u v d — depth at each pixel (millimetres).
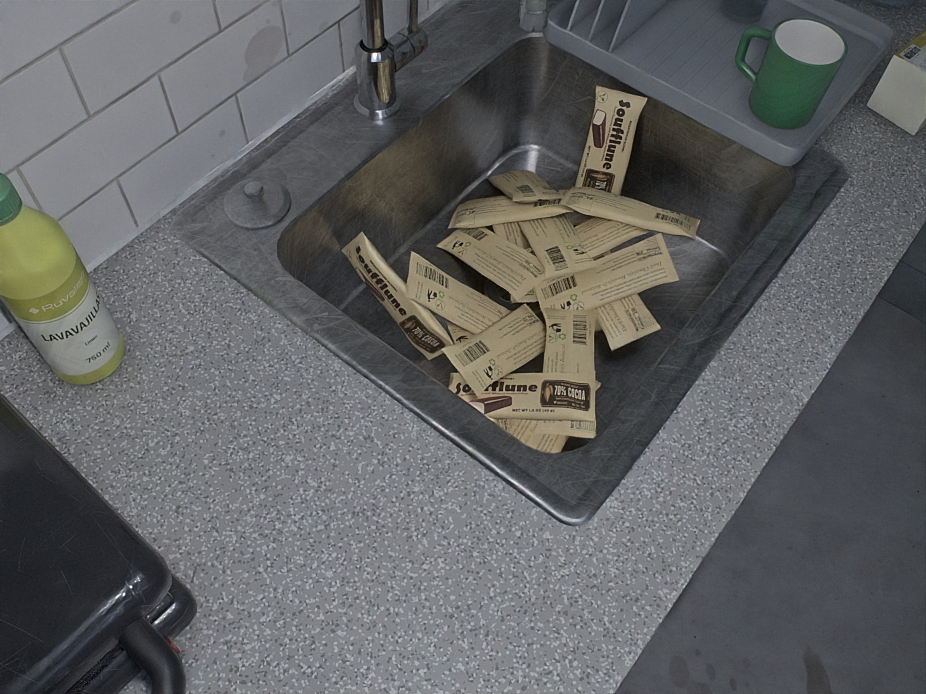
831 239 882
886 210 907
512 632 660
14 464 593
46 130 704
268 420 751
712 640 1542
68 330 693
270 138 933
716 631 1551
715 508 720
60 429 739
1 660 523
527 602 673
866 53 1033
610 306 994
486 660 649
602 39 1026
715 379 788
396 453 738
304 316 806
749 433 759
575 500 718
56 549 562
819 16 1070
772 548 1639
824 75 886
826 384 1839
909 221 900
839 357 1877
